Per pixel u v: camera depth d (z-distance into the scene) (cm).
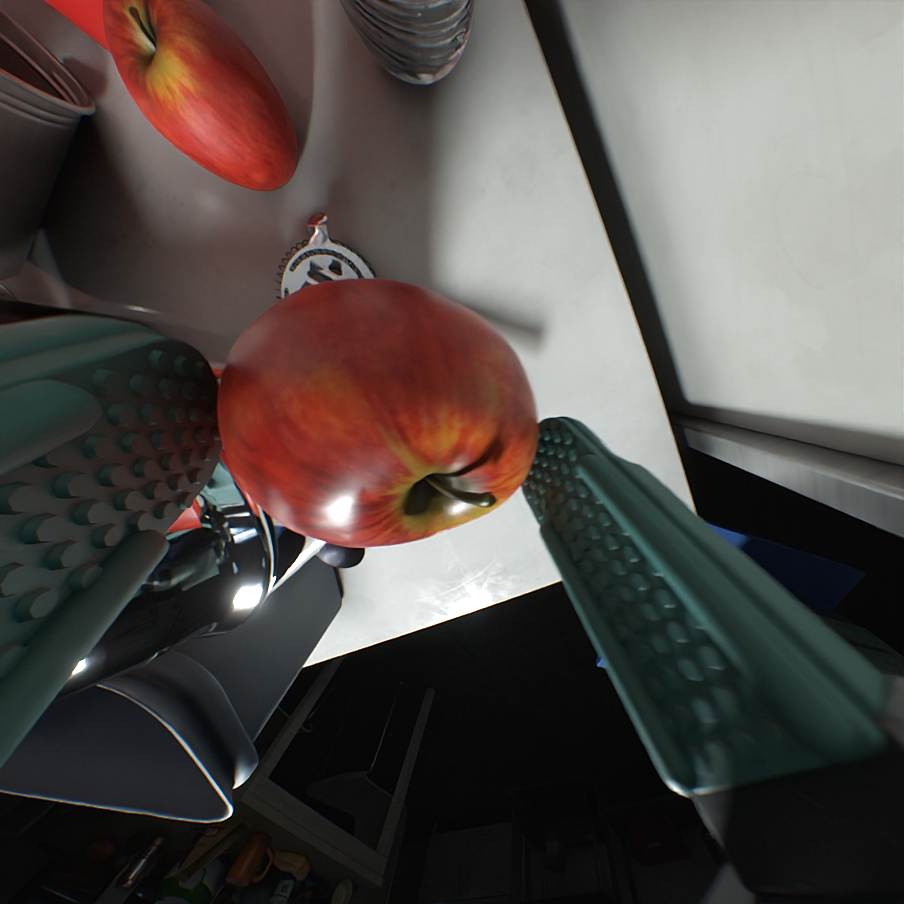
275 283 17.5
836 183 7.7
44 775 14.3
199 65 10.0
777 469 13.4
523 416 5.3
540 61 13.8
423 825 233.0
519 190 15.7
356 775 125.4
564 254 16.7
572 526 5.9
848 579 42.2
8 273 15.8
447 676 162.0
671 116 11.7
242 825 81.2
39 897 142.0
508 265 17.0
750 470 15.6
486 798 212.1
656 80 11.6
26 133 12.3
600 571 5.1
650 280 19.3
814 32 6.7
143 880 104.1
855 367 9.4
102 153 15.3
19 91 11.3
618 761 189.1
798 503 119.2
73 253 17.1
